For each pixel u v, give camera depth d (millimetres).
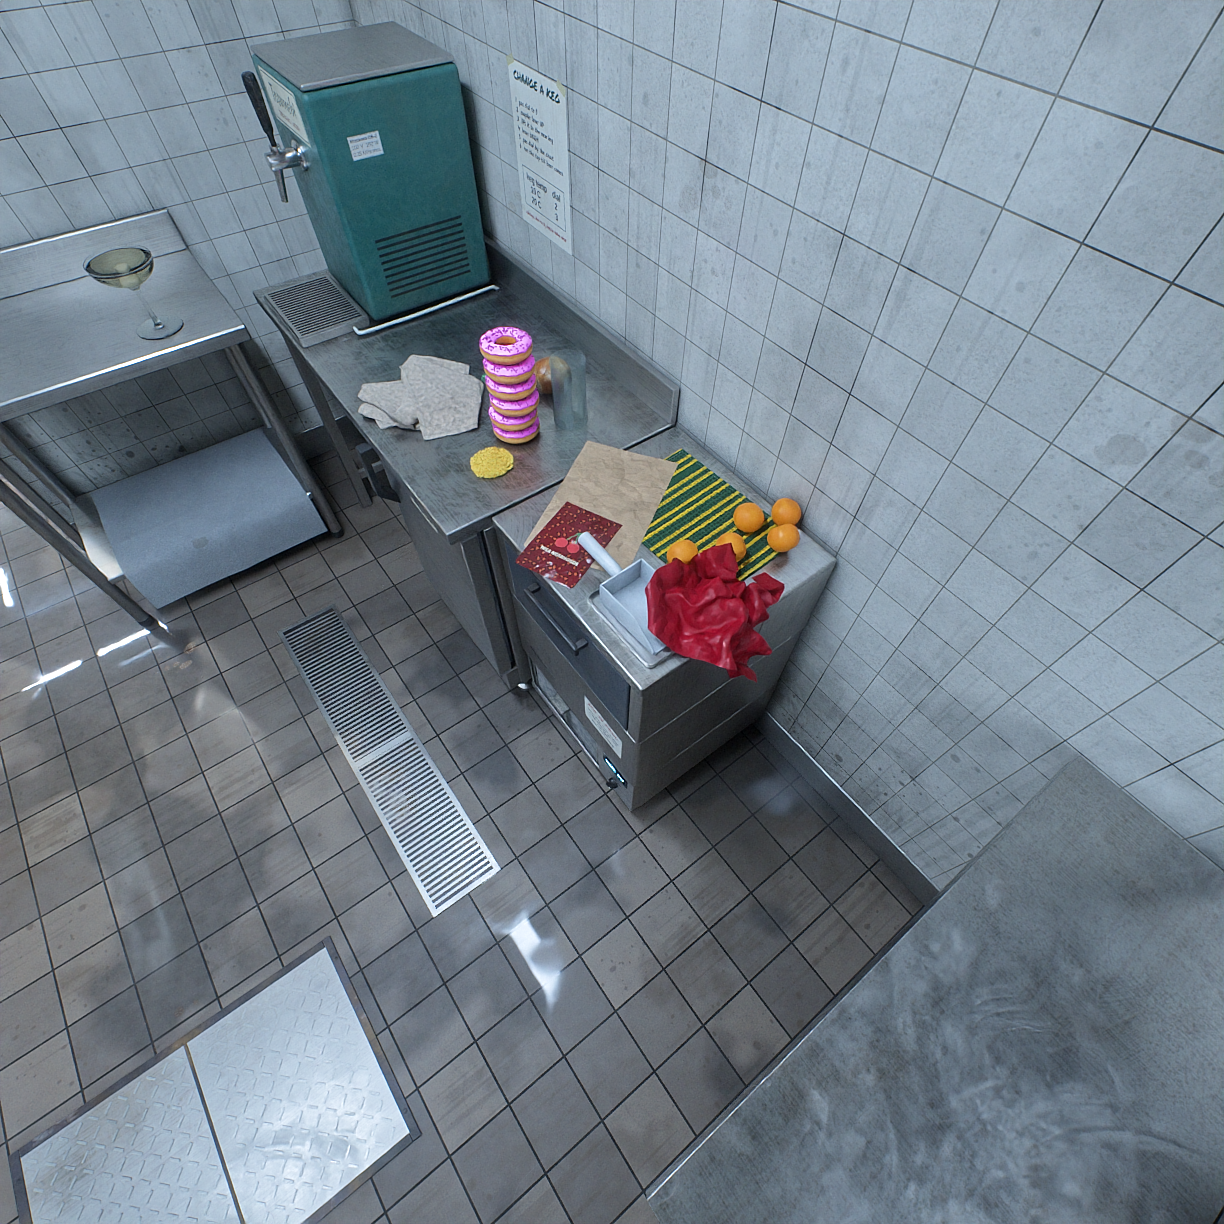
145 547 1916
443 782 1769
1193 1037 741
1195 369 643
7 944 1523
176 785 1749
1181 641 788
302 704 1895
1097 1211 653
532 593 1208
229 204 1793
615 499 1274
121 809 1709
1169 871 845
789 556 1207
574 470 1323
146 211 1696
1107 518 784
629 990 1499
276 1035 1432
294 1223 1259
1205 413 654
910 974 771
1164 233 610
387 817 1713
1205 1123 696
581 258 1401
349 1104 1366
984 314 780
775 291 1018
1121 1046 734
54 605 2073
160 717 1861
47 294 1648
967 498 928
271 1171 1302
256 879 1618
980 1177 666
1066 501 814
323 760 1799
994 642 1020
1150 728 879
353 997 1476
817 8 757
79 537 2153
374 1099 1372
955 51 670
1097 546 811
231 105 1656
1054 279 702
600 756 1587
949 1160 674
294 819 1705
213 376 2074
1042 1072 719
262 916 1570
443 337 1580
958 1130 688
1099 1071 720
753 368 1145
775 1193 656
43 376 1460
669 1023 1464
